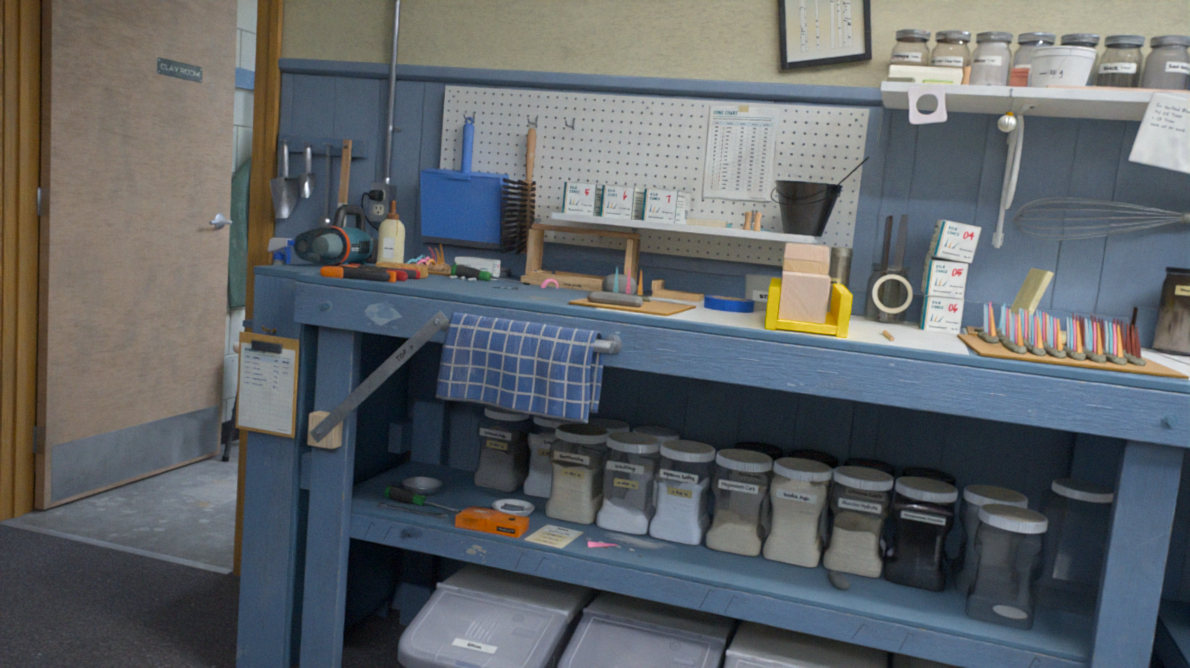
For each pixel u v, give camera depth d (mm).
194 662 2475
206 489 3804
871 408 2414
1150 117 1889
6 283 3212
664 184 2492
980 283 2312
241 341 2264
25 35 3157
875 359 1818
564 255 2617
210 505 3628
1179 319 2060
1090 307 2247
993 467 2342
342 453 2229
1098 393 1711
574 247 2606
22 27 3143
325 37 2778
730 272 2487
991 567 2275
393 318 2113
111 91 3459
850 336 1914
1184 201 2172
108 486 3673
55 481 3438
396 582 2870
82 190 3392
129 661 2455
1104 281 2234
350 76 2757
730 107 2423
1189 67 2054
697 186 2467
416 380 2696
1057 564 2246
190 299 3959
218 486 3852
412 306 2097
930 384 1793
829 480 2277
